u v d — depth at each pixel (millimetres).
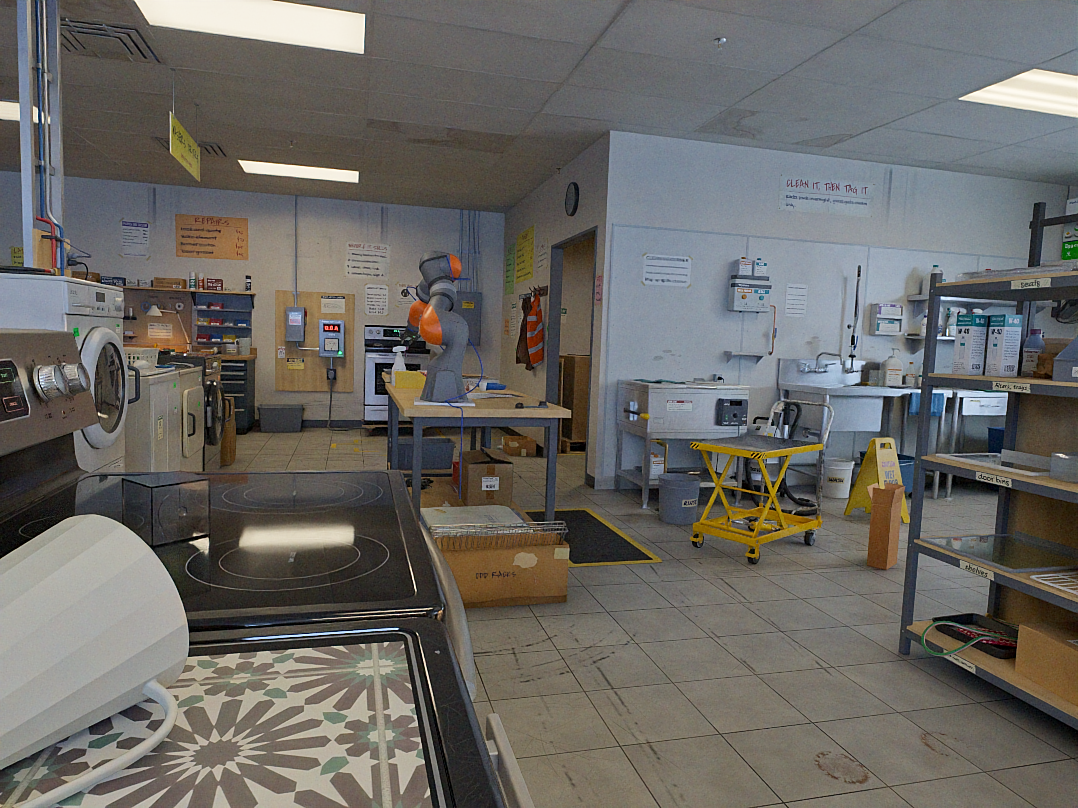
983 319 2596
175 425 4354
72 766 427
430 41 3961
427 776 434
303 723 484
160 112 5454
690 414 5126
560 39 3874
